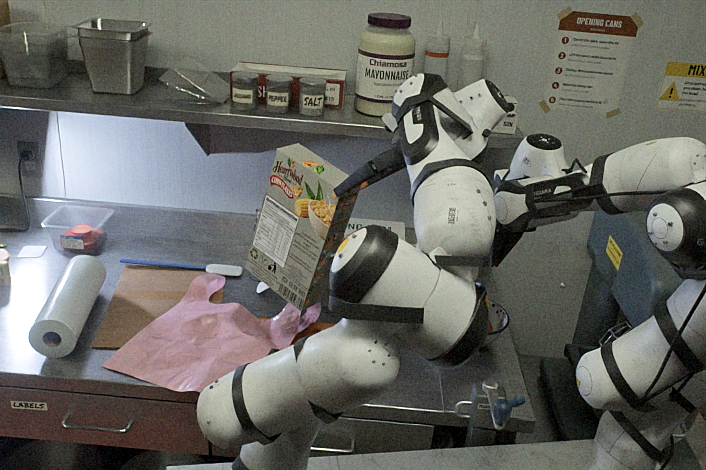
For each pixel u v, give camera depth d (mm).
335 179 1433
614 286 1816
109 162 2194
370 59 1803
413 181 989
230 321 1784
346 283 833
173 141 2153
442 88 1123
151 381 1595
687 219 951
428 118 1023
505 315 1817
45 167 2212
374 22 1787
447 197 884
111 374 1611
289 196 1488
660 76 1992
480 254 869
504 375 1704
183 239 2251
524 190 1289
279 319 1809
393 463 1436
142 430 1646
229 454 1663
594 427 1962
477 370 1715
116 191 2235
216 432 1002
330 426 1611
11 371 1595
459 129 1133
